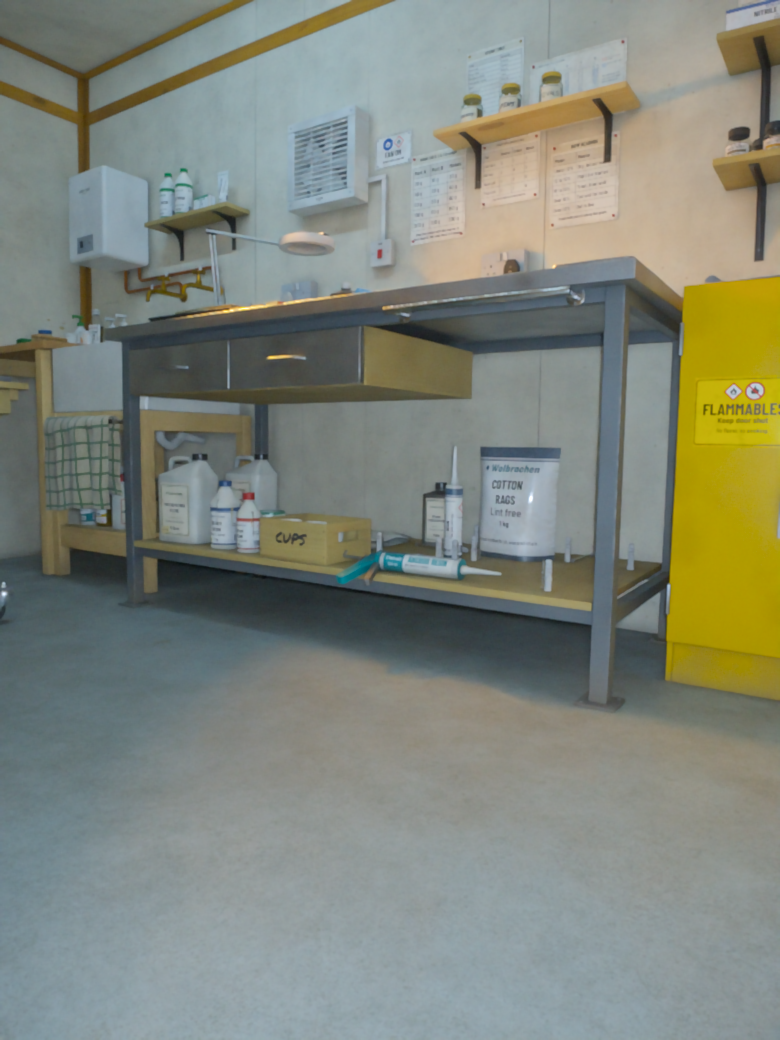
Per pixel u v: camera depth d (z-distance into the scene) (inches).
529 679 65.12
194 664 68.19
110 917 31.35
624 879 34.75
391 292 64.64
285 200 107.07
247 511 81.75
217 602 94.89
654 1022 25.80
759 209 71.24
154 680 63.38
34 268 127.36
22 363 125.25
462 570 67.05
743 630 60.15
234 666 67.80
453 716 55.99
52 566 112.82
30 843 37.05
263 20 106.76
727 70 72.63
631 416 81.24
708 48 73.43
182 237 120.11
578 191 82.39
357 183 96.44
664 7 75.44
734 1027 25.50
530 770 46.70
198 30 114.57
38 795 42.20
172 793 42.90
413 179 94.47
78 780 44.25
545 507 78.41
